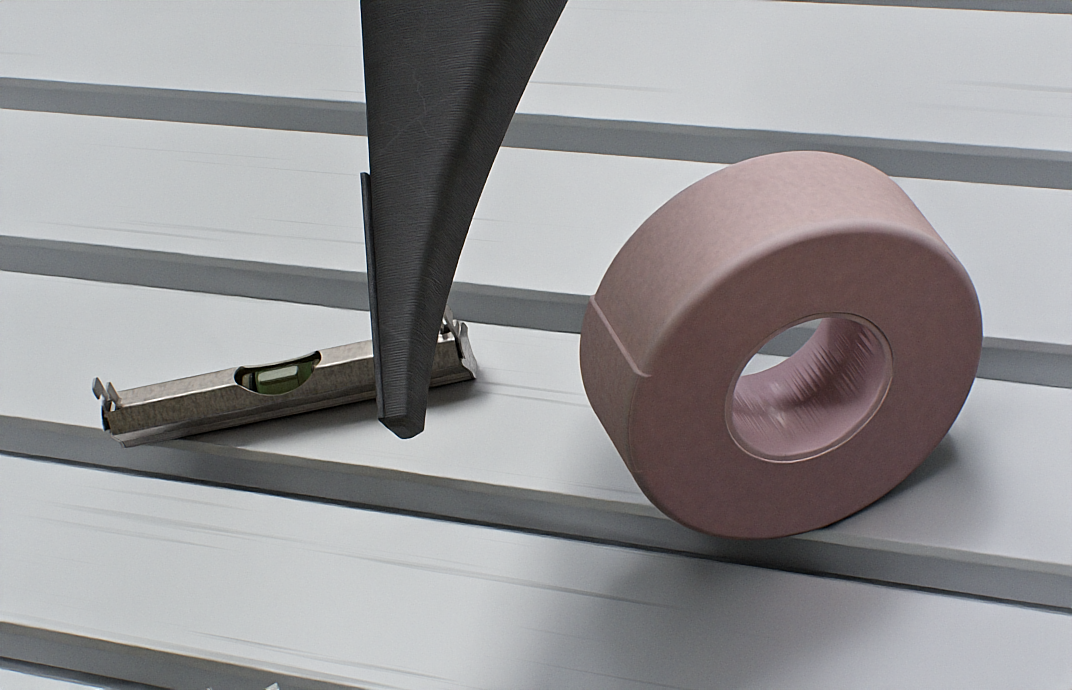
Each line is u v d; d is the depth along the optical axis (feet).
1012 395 1.879
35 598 2.026
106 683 2.006
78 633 1.989
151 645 1.960
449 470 1.988
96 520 2.061
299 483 2.059
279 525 2.002
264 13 2.420
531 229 2.133
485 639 1.873
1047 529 1.795
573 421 1.984
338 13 2.388
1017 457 1.842
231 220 2.246
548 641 1.856
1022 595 1.804
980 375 1.945
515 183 2.174
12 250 2.323
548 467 1.962
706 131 2.153
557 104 2.222
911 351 1.785
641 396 1.734
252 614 1.952
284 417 2.075
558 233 2.121
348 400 2.058
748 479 1.801
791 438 1.815
